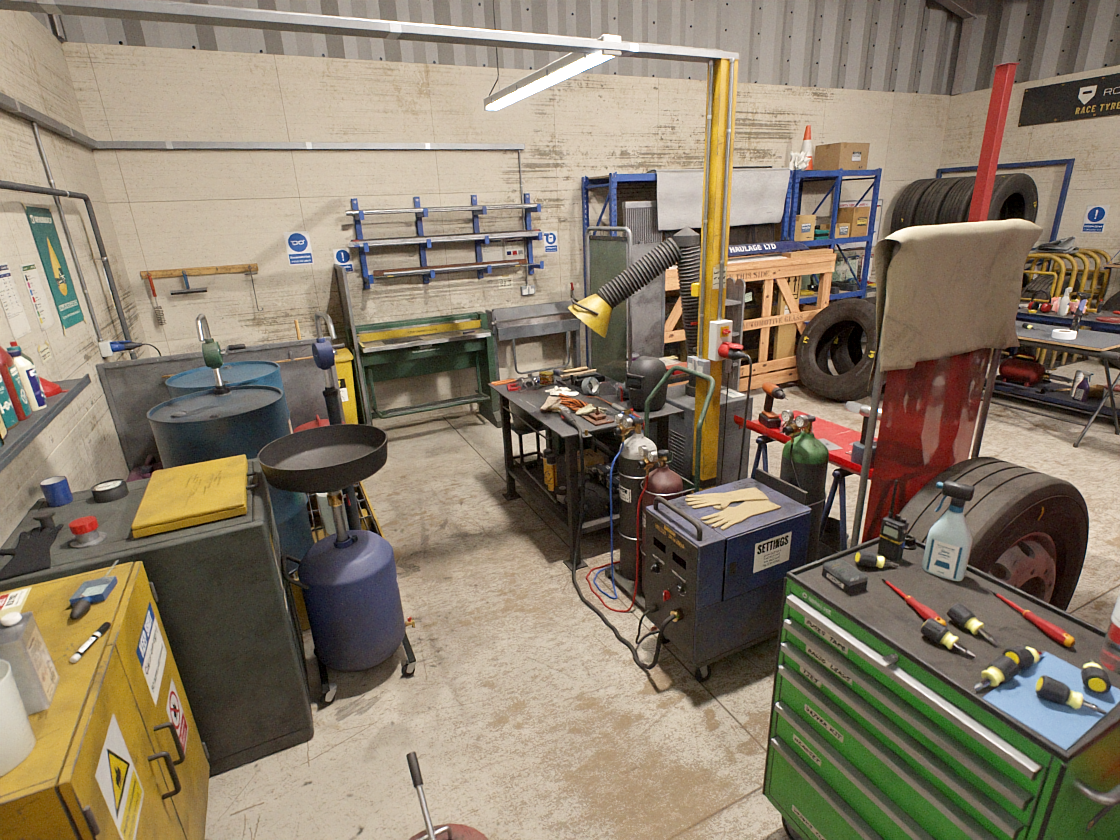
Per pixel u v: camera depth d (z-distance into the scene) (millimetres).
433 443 5491
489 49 5503
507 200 5877
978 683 1258
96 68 4288
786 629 1710
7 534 2074
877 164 7905
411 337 5337
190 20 1914
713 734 2372
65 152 3722
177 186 4692
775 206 6508
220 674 2173
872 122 7654
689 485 2947
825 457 2635
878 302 2130
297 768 2301
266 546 2113
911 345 2133
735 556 2405
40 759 1188
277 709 2313
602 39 2472
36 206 3016
